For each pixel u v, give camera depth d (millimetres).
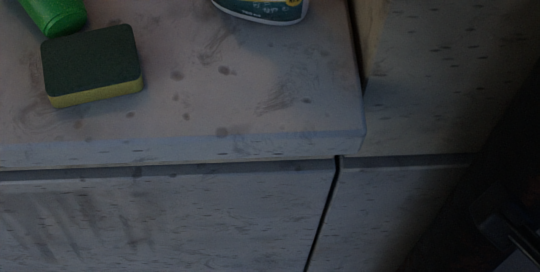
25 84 770
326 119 702
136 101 742
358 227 1076
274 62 735
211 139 716
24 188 970
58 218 1070
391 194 955
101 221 1076
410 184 923
